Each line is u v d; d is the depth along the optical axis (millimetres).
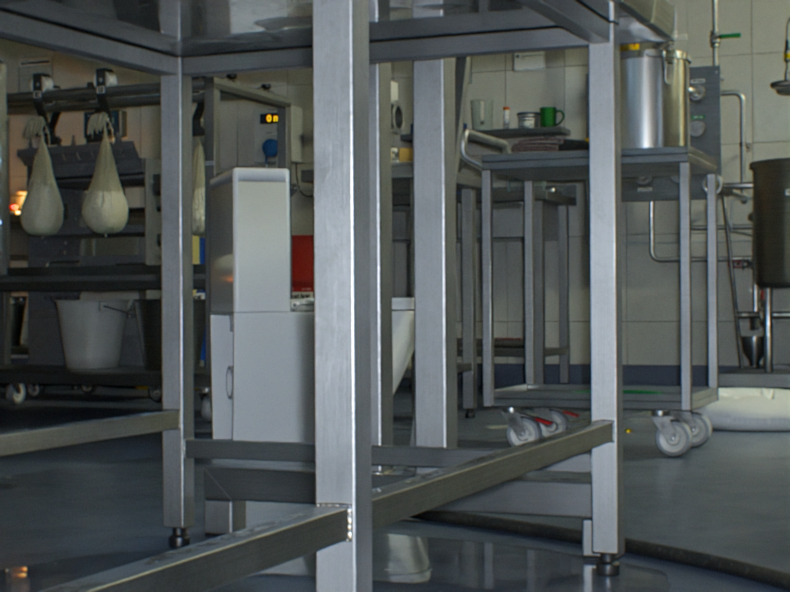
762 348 5869
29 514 2938
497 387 7087
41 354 6488
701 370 6727
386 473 2526
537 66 7020
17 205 7784
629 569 2296
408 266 7177
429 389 2483
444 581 2209
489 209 4064
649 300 6820
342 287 1328
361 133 1342
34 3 2035
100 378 5274
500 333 7093
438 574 2266
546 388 4402
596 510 2241
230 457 2485
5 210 4071
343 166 1328
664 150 3881
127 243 7676
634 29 2298
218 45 2413
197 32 2286
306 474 2569
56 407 5975
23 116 8141
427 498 1504
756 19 6637
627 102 4037
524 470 1811
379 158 2521
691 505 3006
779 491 3213
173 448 2521
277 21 2199
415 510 1473
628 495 3168
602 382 2238
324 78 1335
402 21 2212
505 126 6977
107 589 964
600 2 2078
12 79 8169
